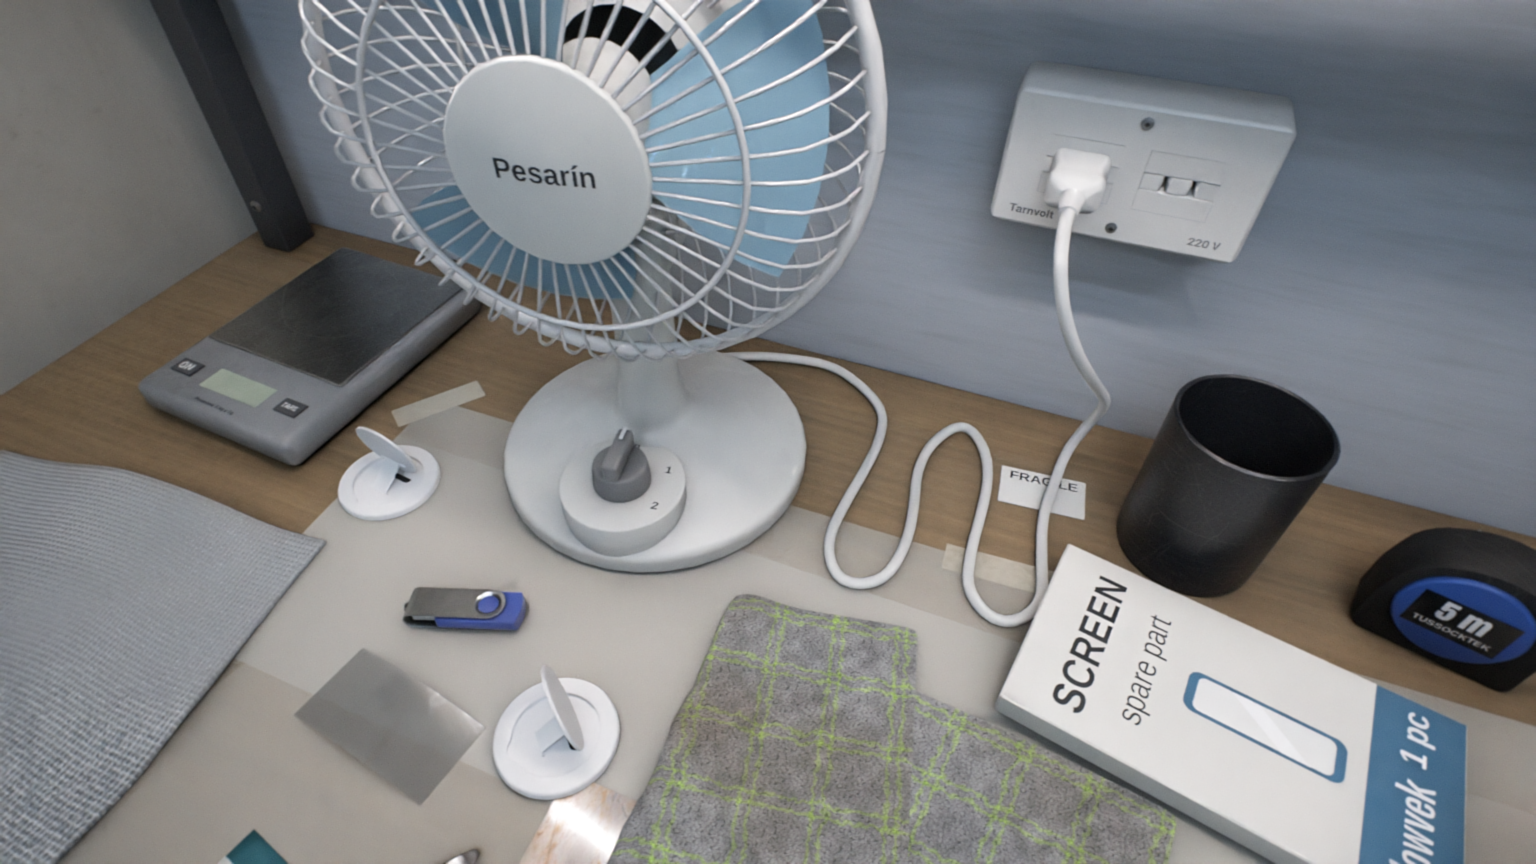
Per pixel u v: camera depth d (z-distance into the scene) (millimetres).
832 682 402
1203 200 395
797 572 457
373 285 605
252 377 536
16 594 441
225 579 449
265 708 401
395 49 566
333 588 450
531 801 369
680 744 373
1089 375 409
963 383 566
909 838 355
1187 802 355
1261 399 430
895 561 455
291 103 638
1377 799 353
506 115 289
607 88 308
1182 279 461
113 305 654
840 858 345
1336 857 337
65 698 398
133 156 638
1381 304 429
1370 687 390
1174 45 389
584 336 364
